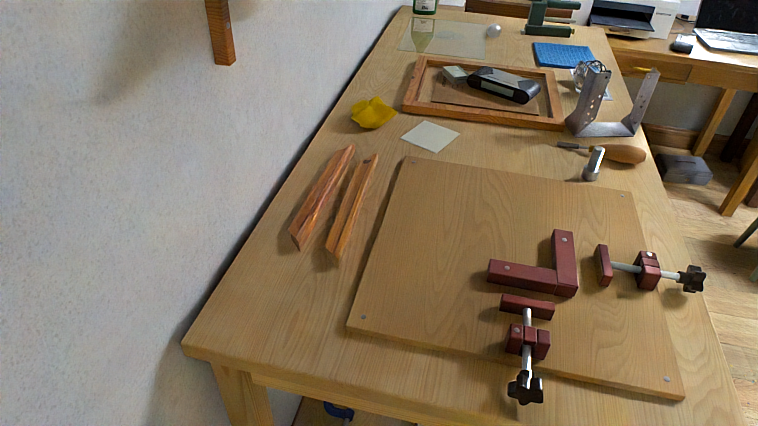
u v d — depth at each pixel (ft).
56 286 1.415
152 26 1.629
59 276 1.420
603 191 2.903
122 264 1.701
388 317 2.130
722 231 7.338
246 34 2.292
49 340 1.421
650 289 2.287
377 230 2.625
